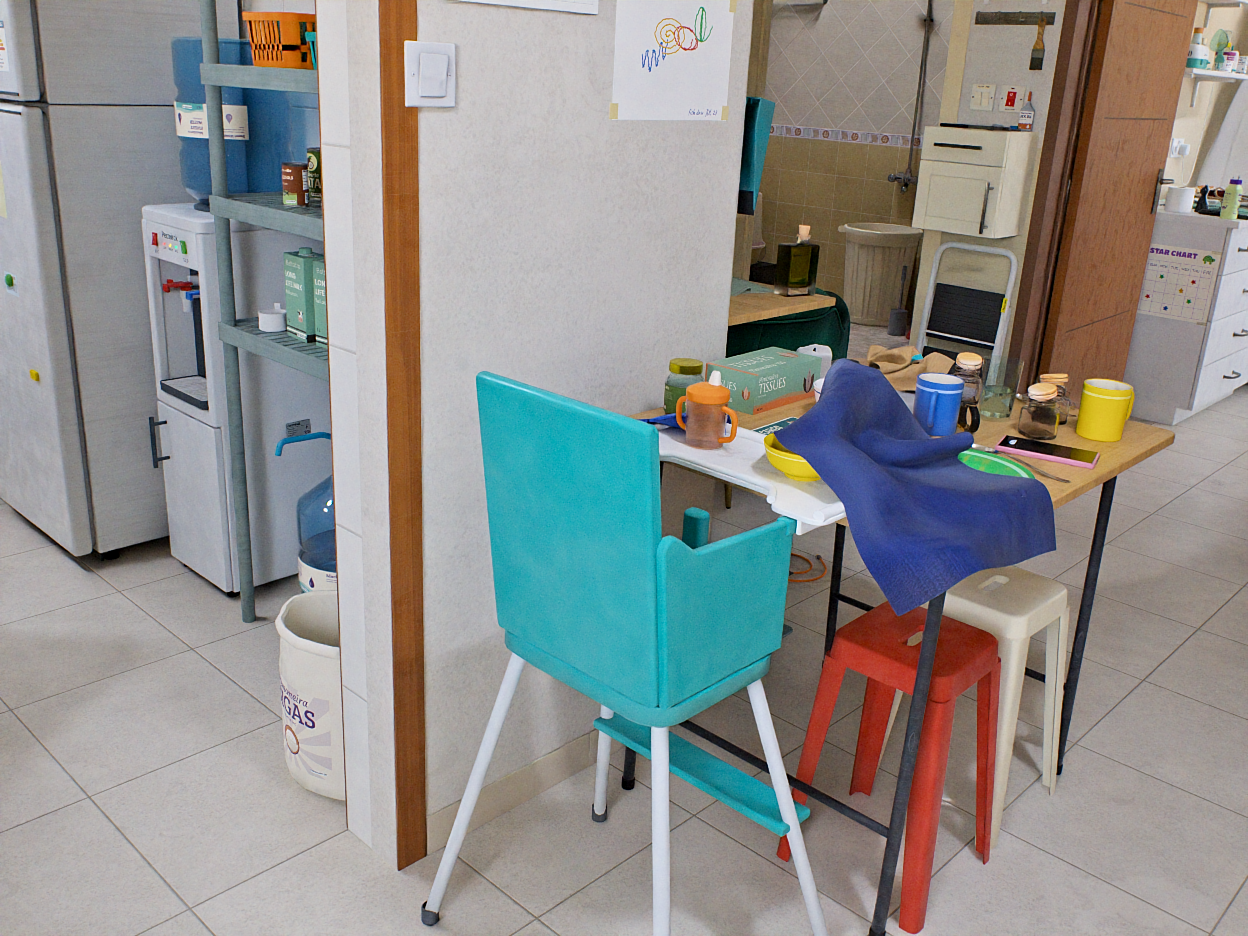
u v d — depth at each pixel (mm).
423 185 1595
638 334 2013
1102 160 3907
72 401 2821
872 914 1875
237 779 2144
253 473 2789
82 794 2077
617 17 1776
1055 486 1740
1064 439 1981
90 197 2722
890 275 6371
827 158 6987
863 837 2067
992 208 3653
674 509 2228
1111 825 2135
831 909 1882
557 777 2172
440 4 1537
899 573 1480
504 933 1795
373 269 1600
